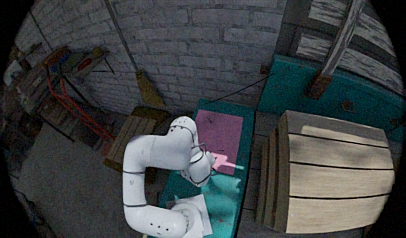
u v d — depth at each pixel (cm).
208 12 57.8
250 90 90.8
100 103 190.2
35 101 105.8
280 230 25.9
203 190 58.3
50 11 65.7
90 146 156.7
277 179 40.1
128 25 72.9
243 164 63.5
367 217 18.3
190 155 32.3
